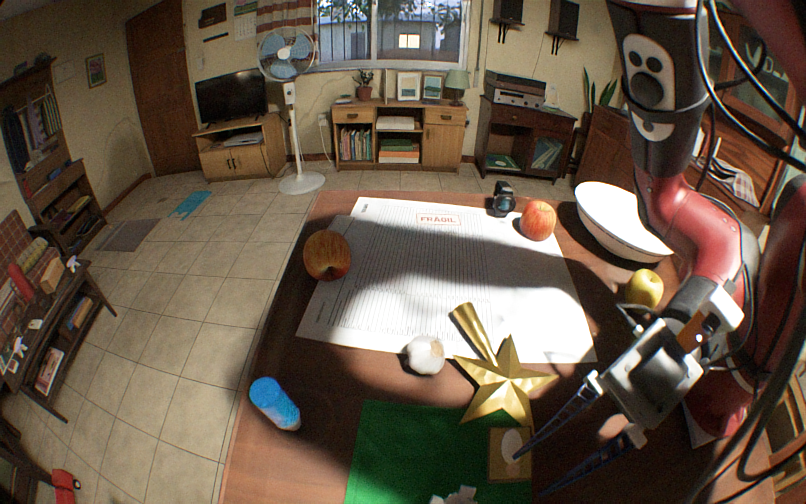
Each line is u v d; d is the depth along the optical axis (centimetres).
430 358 32.5
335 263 42.7
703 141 112.2
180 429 81.3
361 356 36.9
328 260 42.1
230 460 24.0
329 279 45.3
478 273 49.2
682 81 12.4
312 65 196.9
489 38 196.8
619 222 62.2
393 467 25.8
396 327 40.5
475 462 26.0
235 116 214.1
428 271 49.3
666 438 23.4
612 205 64.4
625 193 62.4
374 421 30.0
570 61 201.0
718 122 94.2
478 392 31.7
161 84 200.3
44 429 45.5
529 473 22.5
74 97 124.0
